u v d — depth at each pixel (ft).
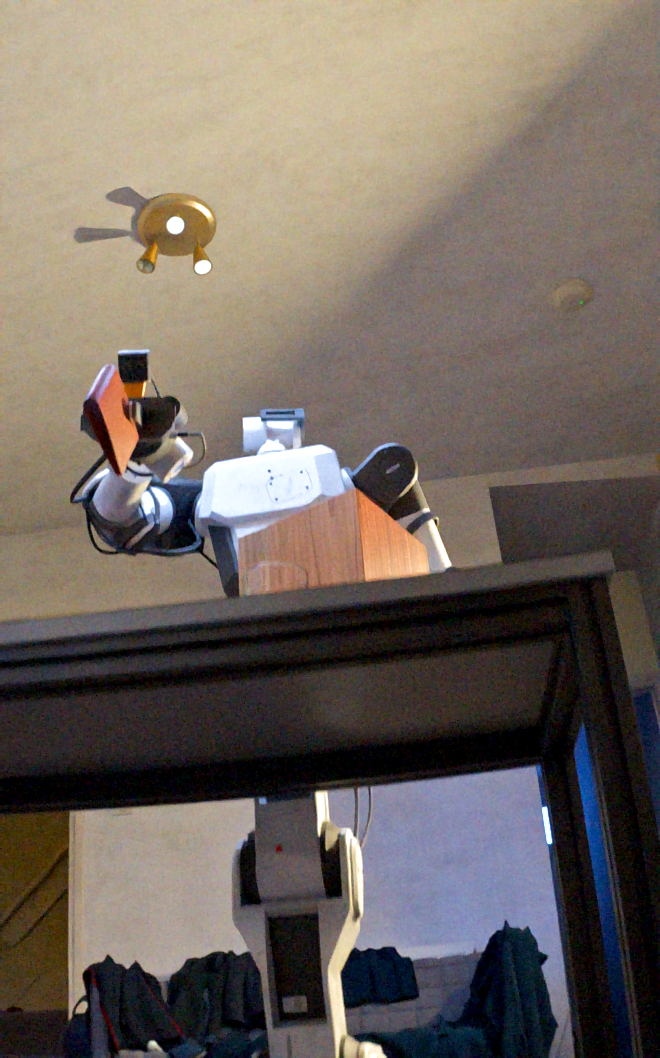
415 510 6.180
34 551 14.559
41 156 9.098
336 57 8.430
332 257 10.580
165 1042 9.083
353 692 4.306
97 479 5.497
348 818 11.900
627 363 12.318
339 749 4.913
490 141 9.330
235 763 4.956
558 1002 10.366
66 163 9.208
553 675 4.163
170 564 14.129
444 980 9.912
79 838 12.103
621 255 10.711
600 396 12.867
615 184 9.826
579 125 9.168
